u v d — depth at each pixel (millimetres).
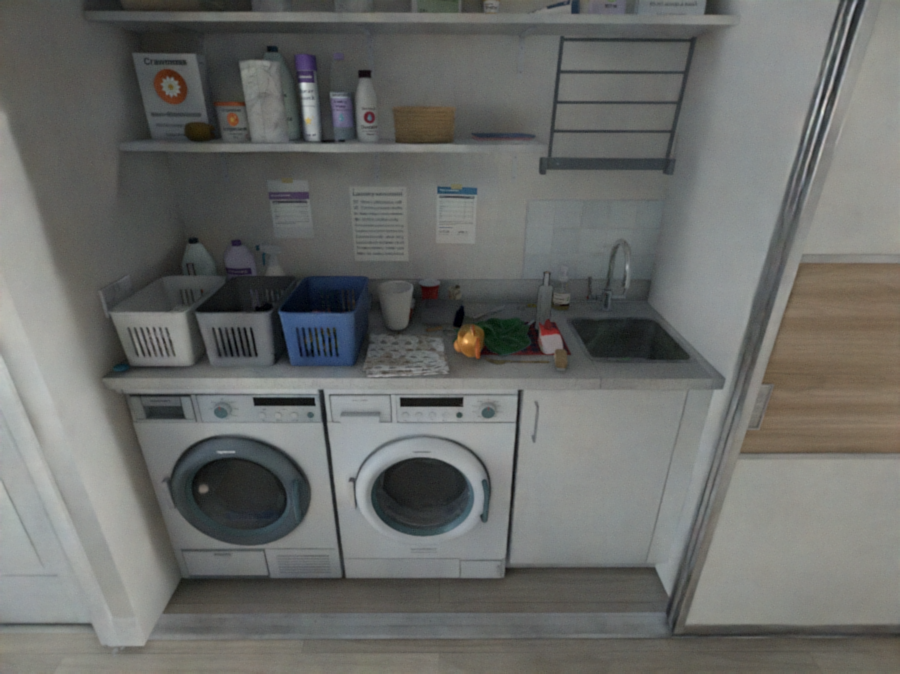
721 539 1507
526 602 1804
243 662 1606
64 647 1647
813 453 1367
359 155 1790
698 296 1616
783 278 1147
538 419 1560
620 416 1558
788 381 1272
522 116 1739
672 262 1800
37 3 1217
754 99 1325
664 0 1483
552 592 1841
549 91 1706
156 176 1721
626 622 1732
